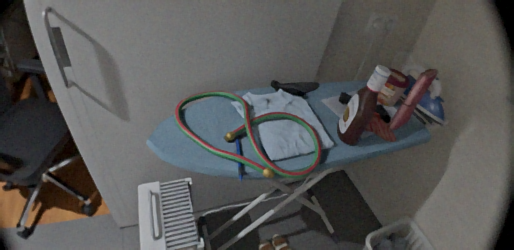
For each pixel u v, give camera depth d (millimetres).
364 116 641
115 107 788
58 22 562
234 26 748
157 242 803
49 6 529
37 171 937
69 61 637
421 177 1236
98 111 774
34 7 514
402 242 1225
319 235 1420
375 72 607
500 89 819
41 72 1088
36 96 1921
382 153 740
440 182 1131
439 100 892
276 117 703
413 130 835
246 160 589
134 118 843
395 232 1339
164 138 638
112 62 687
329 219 1508
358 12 937
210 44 760
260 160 613
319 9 807
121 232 1257
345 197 1650
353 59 1104
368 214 1571
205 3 672
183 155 606
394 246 1226
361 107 640
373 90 624
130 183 1057
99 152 885
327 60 1054
